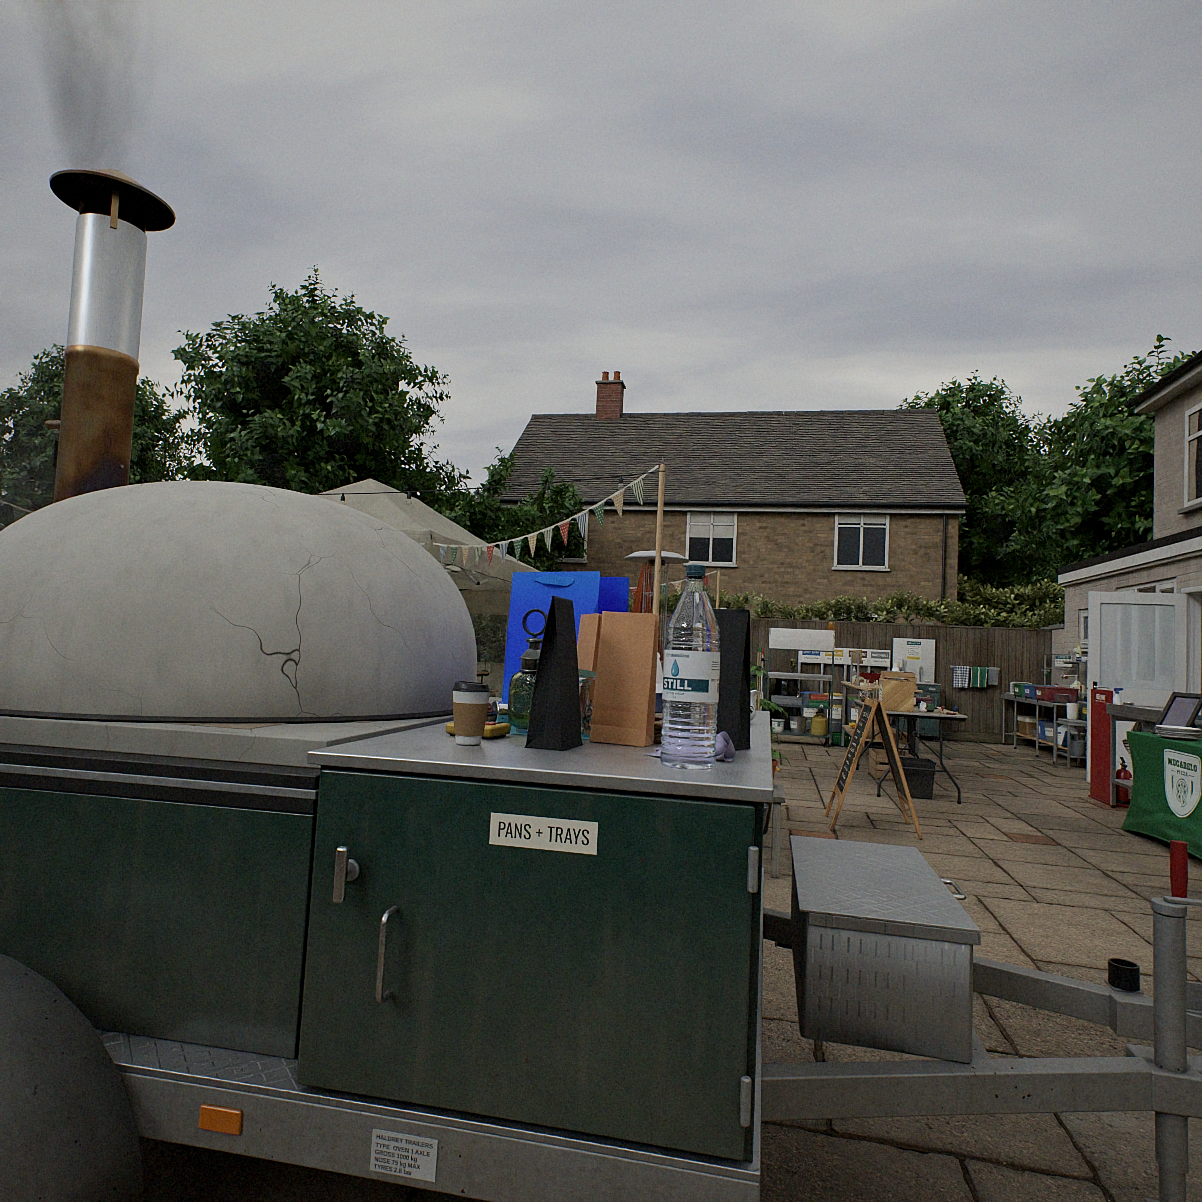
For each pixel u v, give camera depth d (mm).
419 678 1851
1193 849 5139
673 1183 1095
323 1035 1209
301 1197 1723
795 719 11012
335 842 1226
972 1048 1527
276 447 16776
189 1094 1245
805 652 13122
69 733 1495
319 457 17226
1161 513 11617
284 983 1313
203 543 1648
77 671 1528
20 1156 1089
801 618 13863
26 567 1609
